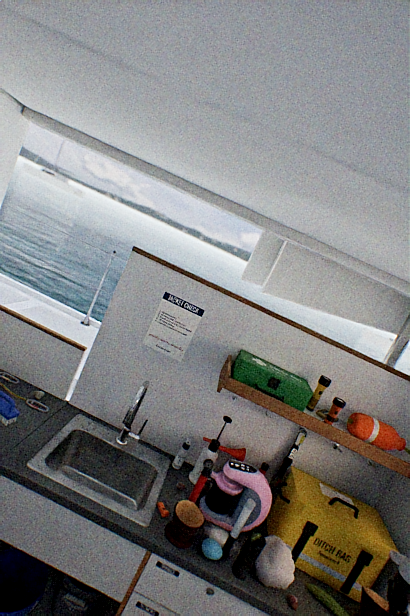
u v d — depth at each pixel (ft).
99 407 5.756
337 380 5.278
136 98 2.455
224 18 1.185
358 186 2.151
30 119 5.387
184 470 5.488
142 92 2.276
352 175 2.021
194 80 1.749
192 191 5.236
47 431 4.967
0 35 2.519
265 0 1.026
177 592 4.041
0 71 3.708
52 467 4.956
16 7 1.913
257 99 1.639
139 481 5.316
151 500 4.594
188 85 1.840
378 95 1.209
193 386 5.536
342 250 4.914
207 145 2.802
